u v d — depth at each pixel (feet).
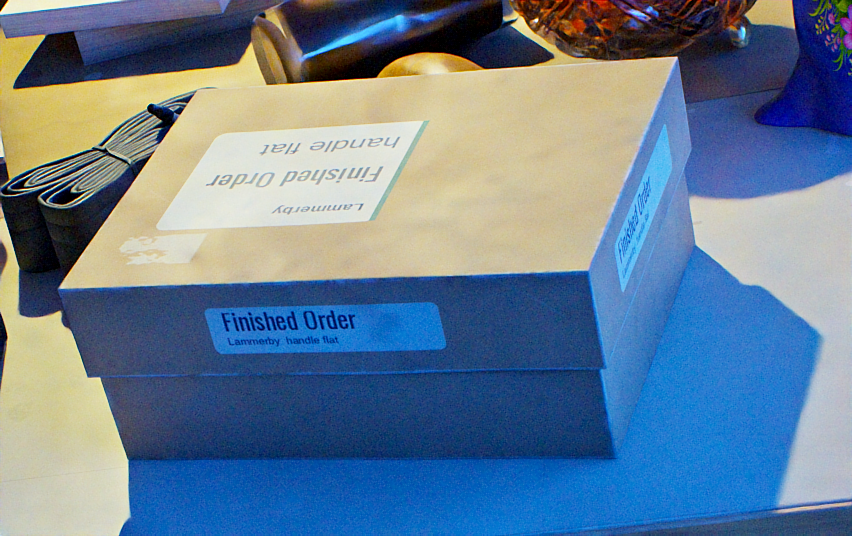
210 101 3.984
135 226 3.684
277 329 3.500
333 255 3.470
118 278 3.562
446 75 3.860
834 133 4.098
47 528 3.668
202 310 3.521
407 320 3.417
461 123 3.713
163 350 3.590
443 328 3.408
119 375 3.647
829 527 3.295
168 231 3.647
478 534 3.405
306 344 3.500
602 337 3.342
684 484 3.391
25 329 4.190
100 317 3.588
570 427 3.465
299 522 3.529
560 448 3.494
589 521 3.371
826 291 3.709
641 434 3.513
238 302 3.491
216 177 3.756
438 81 3.849
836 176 3.981
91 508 3.685
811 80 4.102
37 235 4.295
